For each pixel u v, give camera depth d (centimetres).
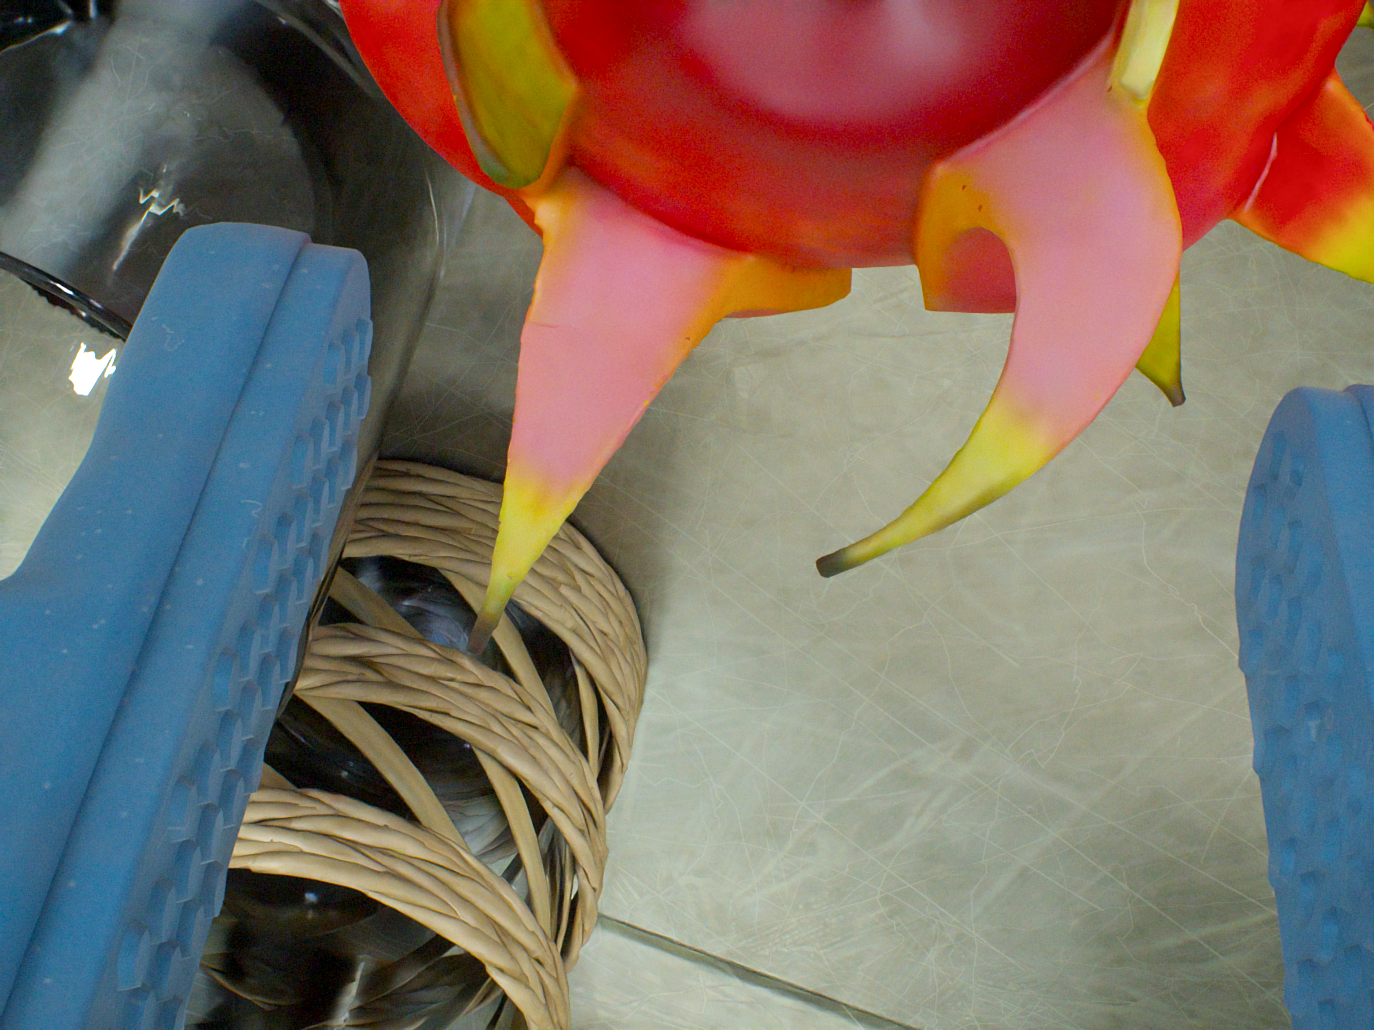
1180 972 40.1
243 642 11.0
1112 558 34.1
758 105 17.4
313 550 12.8
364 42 19.1
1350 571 11.8
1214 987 40.2
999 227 16.7
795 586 35.3
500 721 31.5
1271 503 13.4
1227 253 30.4
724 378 32.9
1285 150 19.1
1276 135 19.1
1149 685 35.7
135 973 9.3
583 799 32.6
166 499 11.1
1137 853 38.2
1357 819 11.0
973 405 32.6
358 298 13.3
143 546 10.8
